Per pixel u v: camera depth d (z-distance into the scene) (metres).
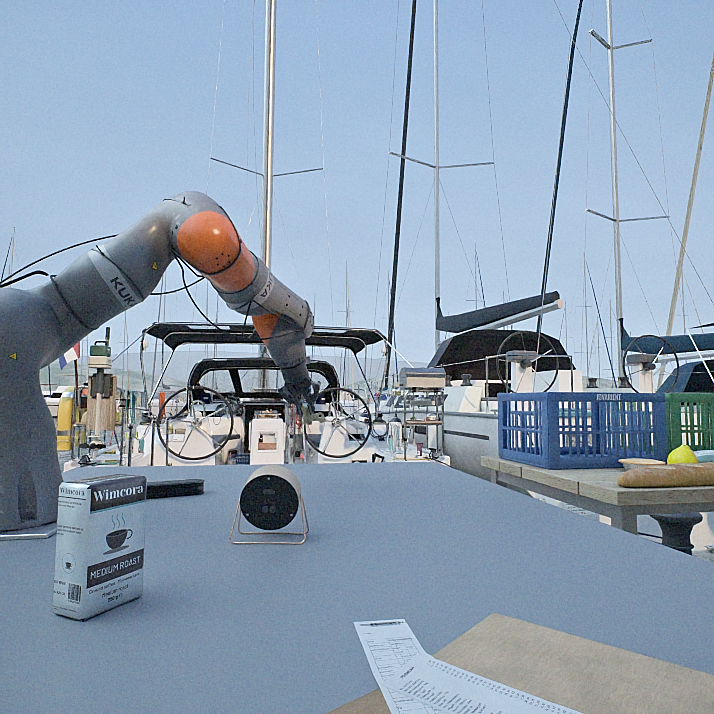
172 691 0.429
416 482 1.522
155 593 0.645
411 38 15.754
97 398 4.643
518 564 0.767
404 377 5.432
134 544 0.623
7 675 0.453
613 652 0.484
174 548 0.838
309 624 0.559
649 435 1.630
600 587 0.675
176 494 1.281
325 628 0.549
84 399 4.905
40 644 0.510
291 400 1.562
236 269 1.100
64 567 0.574
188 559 0.782
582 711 0.392
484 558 0.795
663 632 0.544
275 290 1.296
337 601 0.623
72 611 0.564
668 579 0.706
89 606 0.566
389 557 0.797
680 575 0.723
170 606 0.605
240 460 7.705
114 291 1.021
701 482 1.201
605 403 1.830
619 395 1.538
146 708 0.406
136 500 0.628
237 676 0.453
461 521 1.037
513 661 0.466
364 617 0.577
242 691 0.430
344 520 1.039
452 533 0.943
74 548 0.570
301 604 0.613
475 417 5.989
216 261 1.056
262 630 0.544
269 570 0.734
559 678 0.438
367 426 6.733
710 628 0.555
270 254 11.907
